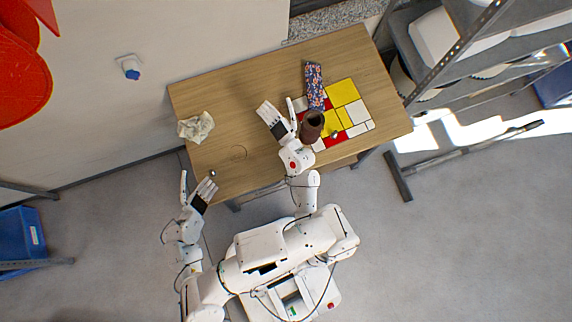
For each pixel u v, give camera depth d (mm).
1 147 1612
